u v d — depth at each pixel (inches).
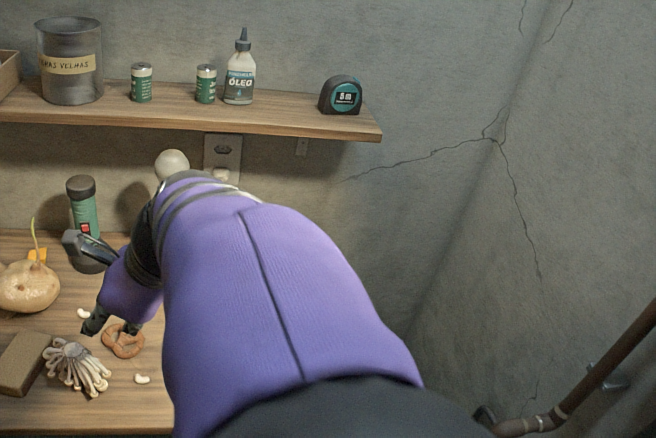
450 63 34.90
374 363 4.75
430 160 40.52
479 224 42.28
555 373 31.55
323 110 31.39
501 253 38.83
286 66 32.88
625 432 25.31
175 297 6.36
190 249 6.67
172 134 34.58
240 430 4.01
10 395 25.51
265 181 38.87
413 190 42.34
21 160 33.25
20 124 31.46
